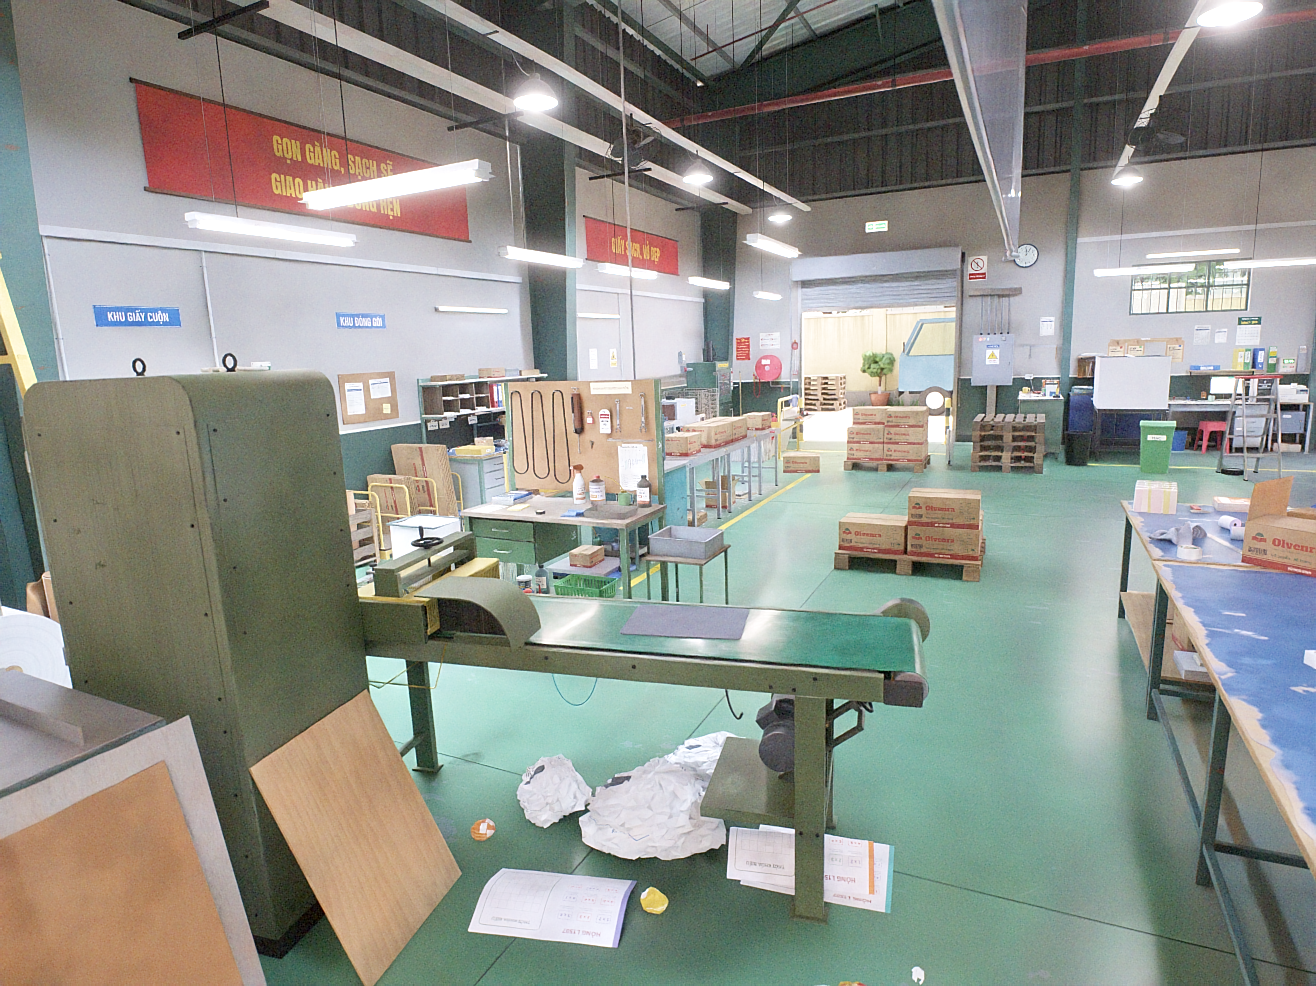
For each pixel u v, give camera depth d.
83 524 2.105
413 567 2.929
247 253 6.121
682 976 2.160
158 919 1.767
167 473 1.980
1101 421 11.785
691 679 2.315
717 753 3.043
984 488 9.132
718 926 2.346
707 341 14.195
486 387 8.566
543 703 3.922
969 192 12.590
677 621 2.631
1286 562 3.178
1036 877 2.496
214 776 2.147
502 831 2.866
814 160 13.724
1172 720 3.473
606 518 4.465
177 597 2.054
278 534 2.202
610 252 11.454
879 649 2.331
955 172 12.715
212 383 2.005
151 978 1.725
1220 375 11.507
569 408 4.984
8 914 1.532
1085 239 11.942
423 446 7.445
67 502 2.107
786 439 13.011
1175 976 2.071
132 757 1.803
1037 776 3.080
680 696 3.943
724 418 8.781
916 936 2.270
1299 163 10.616
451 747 3.507
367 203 7.242
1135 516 4.268
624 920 2.387
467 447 8.112
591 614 2.749
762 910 2.407
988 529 7.151
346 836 2.283
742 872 2.558
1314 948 2.133
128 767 1.793
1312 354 10.917
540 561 4.762
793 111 13.699
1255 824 2.701
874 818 2.856
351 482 7.257
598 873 2.612
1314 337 10.865
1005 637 4.543
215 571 1.999
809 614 2.662
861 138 13.274
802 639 2.437
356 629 2.549
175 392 1.923
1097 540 6.610
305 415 2.300
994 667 4.133
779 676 2.233
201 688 2.094
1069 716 3.558
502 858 2.709
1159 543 3.697
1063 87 11.808
